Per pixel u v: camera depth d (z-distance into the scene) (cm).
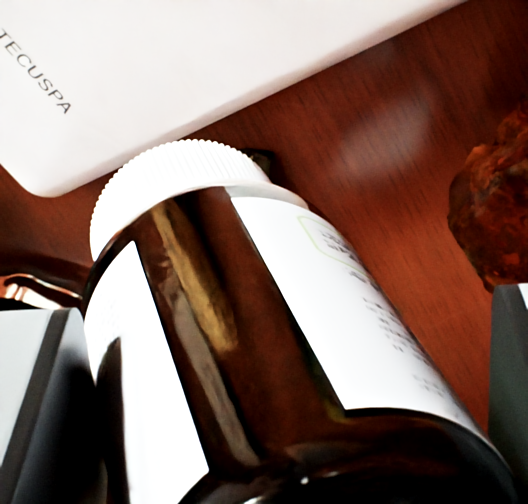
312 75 25.1
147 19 23.3
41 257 32.3
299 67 23.1
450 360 30.2
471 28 23.2
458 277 28.0
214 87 24.0
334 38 22.3
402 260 28.2
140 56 24.1
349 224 27.9
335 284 9.8
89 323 11.2
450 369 30.4
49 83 25.3
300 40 22.6
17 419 8.4
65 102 25.6
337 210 27.7
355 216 27.6
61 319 9.6
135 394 9.4
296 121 26.2
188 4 22.8
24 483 7.9
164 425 8.7
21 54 25.0
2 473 7.9
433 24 23.3
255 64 23.3
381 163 26.3
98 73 24.7
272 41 22.8
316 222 11.3
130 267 10.8
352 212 27.6
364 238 28.1
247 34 22.9
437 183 26.2
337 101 25.4
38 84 25.5
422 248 27.7
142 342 9.8
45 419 8.6
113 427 9.6
